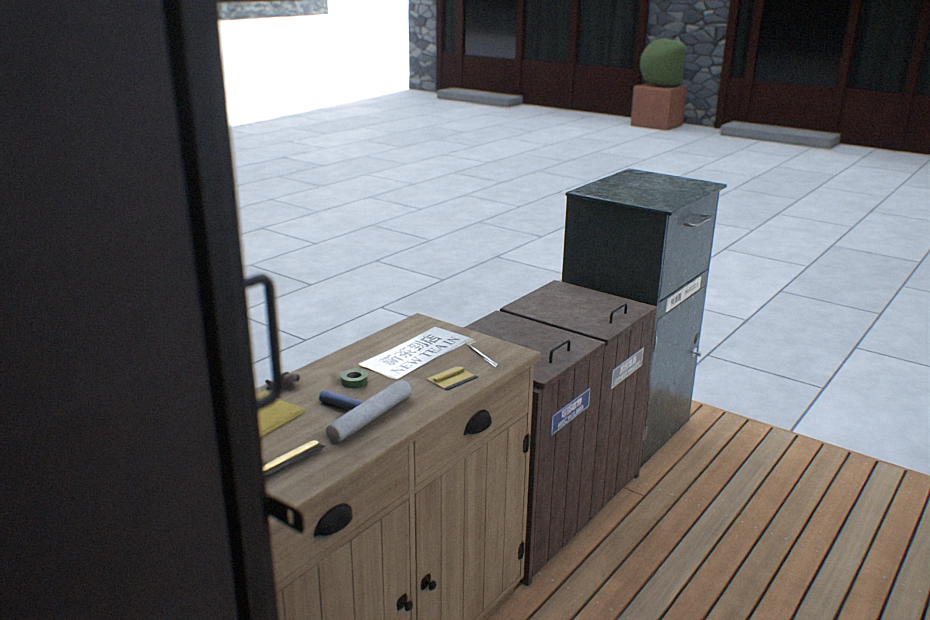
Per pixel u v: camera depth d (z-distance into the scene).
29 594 0.786
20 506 0.757
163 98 0.771
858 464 3.114
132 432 0.834
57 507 0.787
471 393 1.923
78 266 0.745
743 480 3.007
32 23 0.663
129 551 0.868
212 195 0.830
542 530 2.460
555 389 2.299
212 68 0.794
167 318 0.835
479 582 2.200
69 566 0.814
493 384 1.980
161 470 0.875
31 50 0.667
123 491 0.843
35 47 0.669
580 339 2.491
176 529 0.912
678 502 2.879
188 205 0.840
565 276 3.001
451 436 1.908
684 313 3.044
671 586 2.487
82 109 0.712
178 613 0.945
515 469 2.206
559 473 2.458
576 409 2.442
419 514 1.881
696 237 2.951
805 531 2.739
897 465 3.114
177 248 0.824
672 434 3.276
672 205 2.733
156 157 0.780
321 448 1.697
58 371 0.754
